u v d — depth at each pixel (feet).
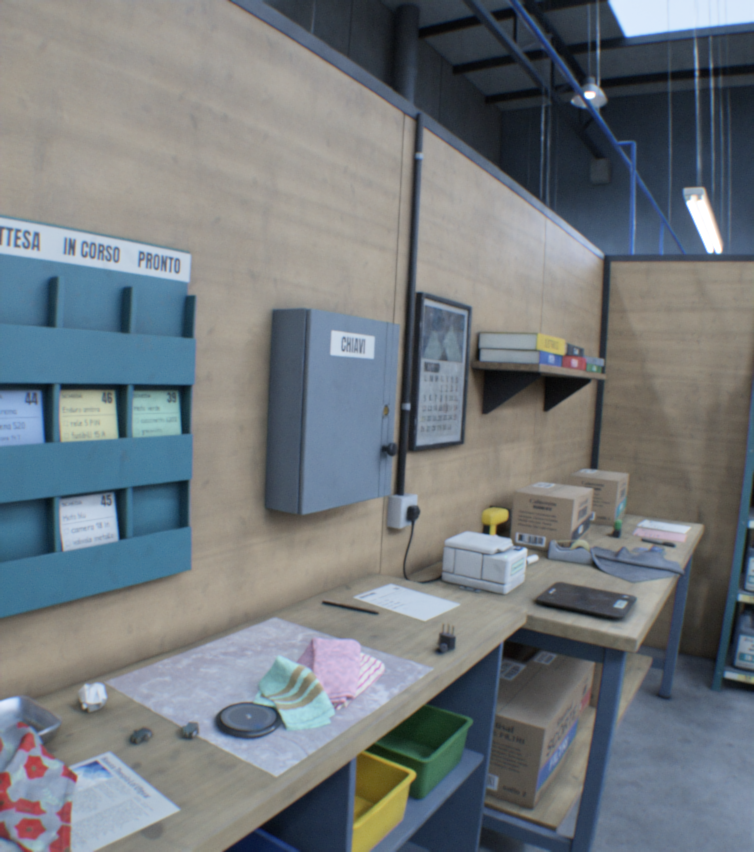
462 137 34.568
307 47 4.307
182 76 3.466
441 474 6.706
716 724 8.436
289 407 4.316
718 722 8.490
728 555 10.542
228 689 3.392
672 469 11.031
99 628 3.410
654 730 8.349
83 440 3.182
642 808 6.594
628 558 7.039
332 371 4.430
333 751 2.873
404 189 5.593
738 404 10.350
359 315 5.216
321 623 4.466
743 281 10.167
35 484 2.918
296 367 4.266
